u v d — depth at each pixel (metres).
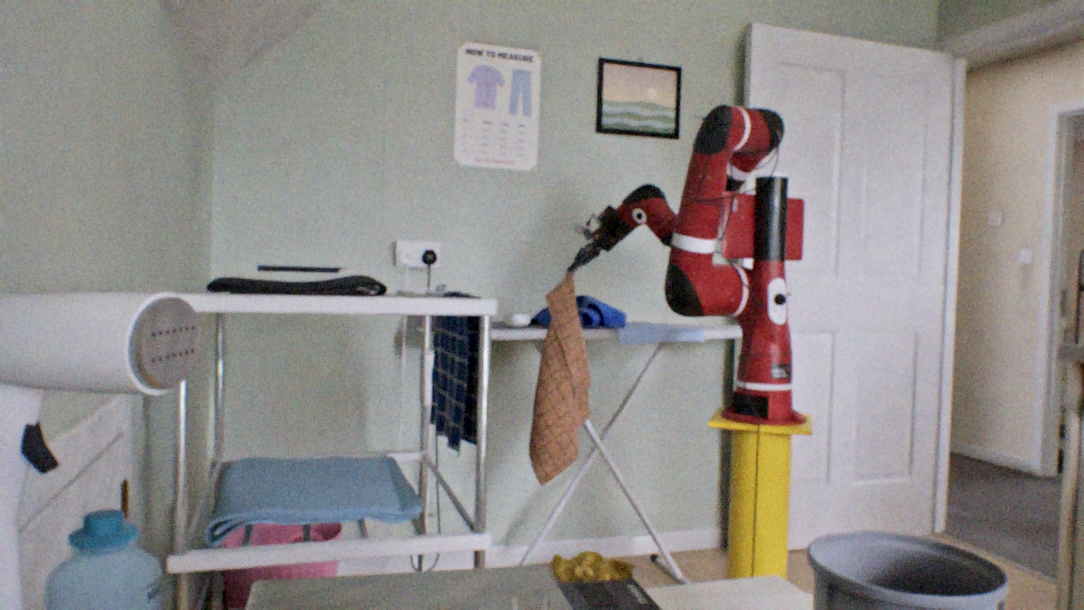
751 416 1.913
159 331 0.489
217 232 2.488
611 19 2.853
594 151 2.854
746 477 1.925
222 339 1.970
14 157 0.752
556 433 2.286
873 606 0.468
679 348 2.989
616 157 2.881
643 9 2.888
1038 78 4.383
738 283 1.946
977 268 4.767
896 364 3.164
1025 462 4.407
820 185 3.006
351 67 2.589
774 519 1.912
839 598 0.487
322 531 2.533
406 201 2.661
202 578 2.388
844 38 3.012
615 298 2.902
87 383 0.473
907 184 3.145
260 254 2.529
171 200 1.696
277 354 2.557
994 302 4.645
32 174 0.805
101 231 1.095
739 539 1.940
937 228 3.203
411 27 2.642
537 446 2.304
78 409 0.993
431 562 2.721
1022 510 3.670
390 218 2.647
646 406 2.958
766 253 1.926
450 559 2.741
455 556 2.746
